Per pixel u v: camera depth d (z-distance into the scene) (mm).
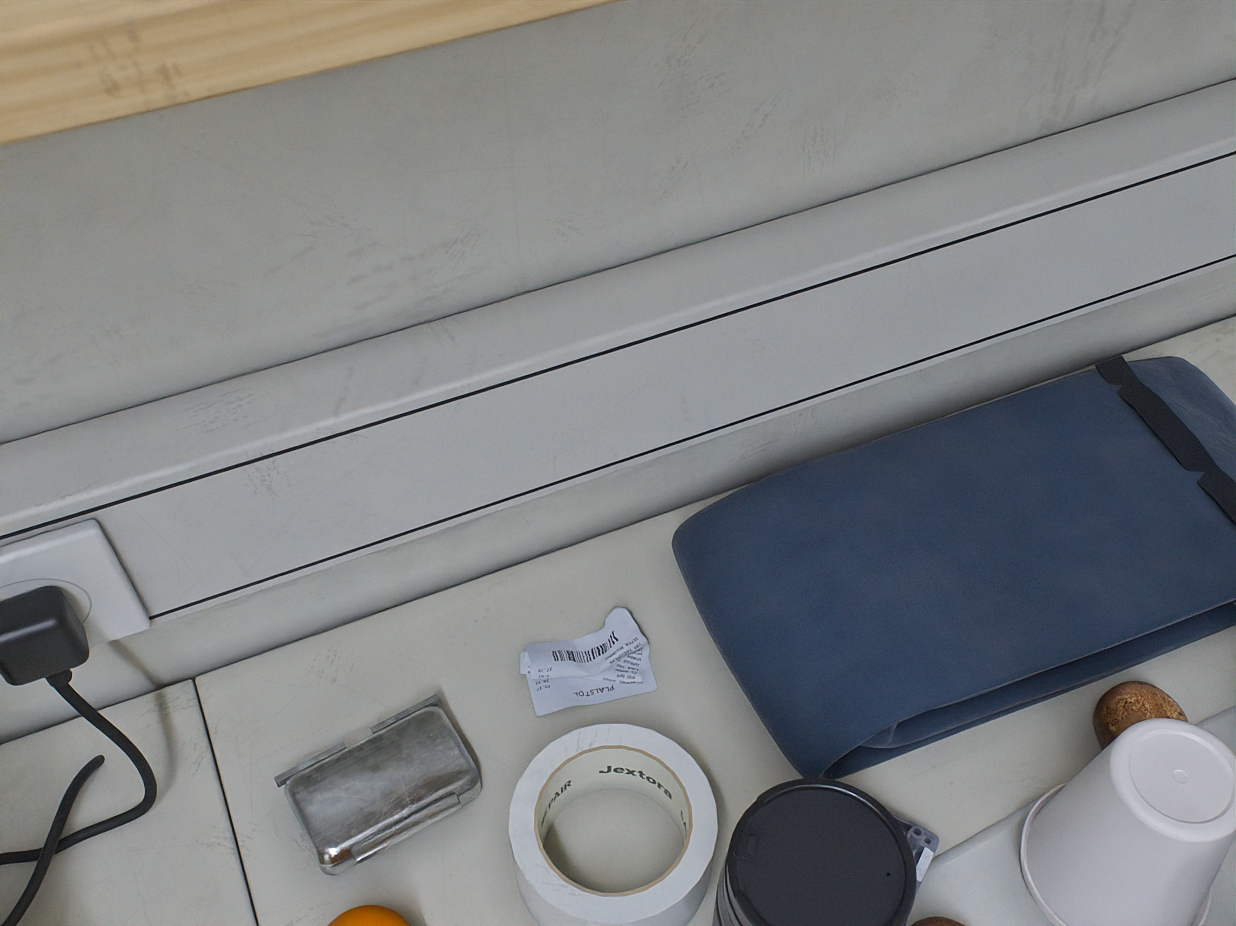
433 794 710
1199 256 801
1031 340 885
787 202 687
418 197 588
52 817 729
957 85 673
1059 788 716
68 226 530
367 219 585
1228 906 703
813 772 724
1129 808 602
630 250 666
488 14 250
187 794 736
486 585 819
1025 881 695
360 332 634
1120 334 926
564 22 551
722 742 756
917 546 783
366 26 242
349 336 633
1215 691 779
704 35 585
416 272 620
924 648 740
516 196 610
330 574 768
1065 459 834
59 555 586
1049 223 715
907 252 683
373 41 244
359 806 706
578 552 834
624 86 588
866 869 547
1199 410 870
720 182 656
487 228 617
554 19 548
